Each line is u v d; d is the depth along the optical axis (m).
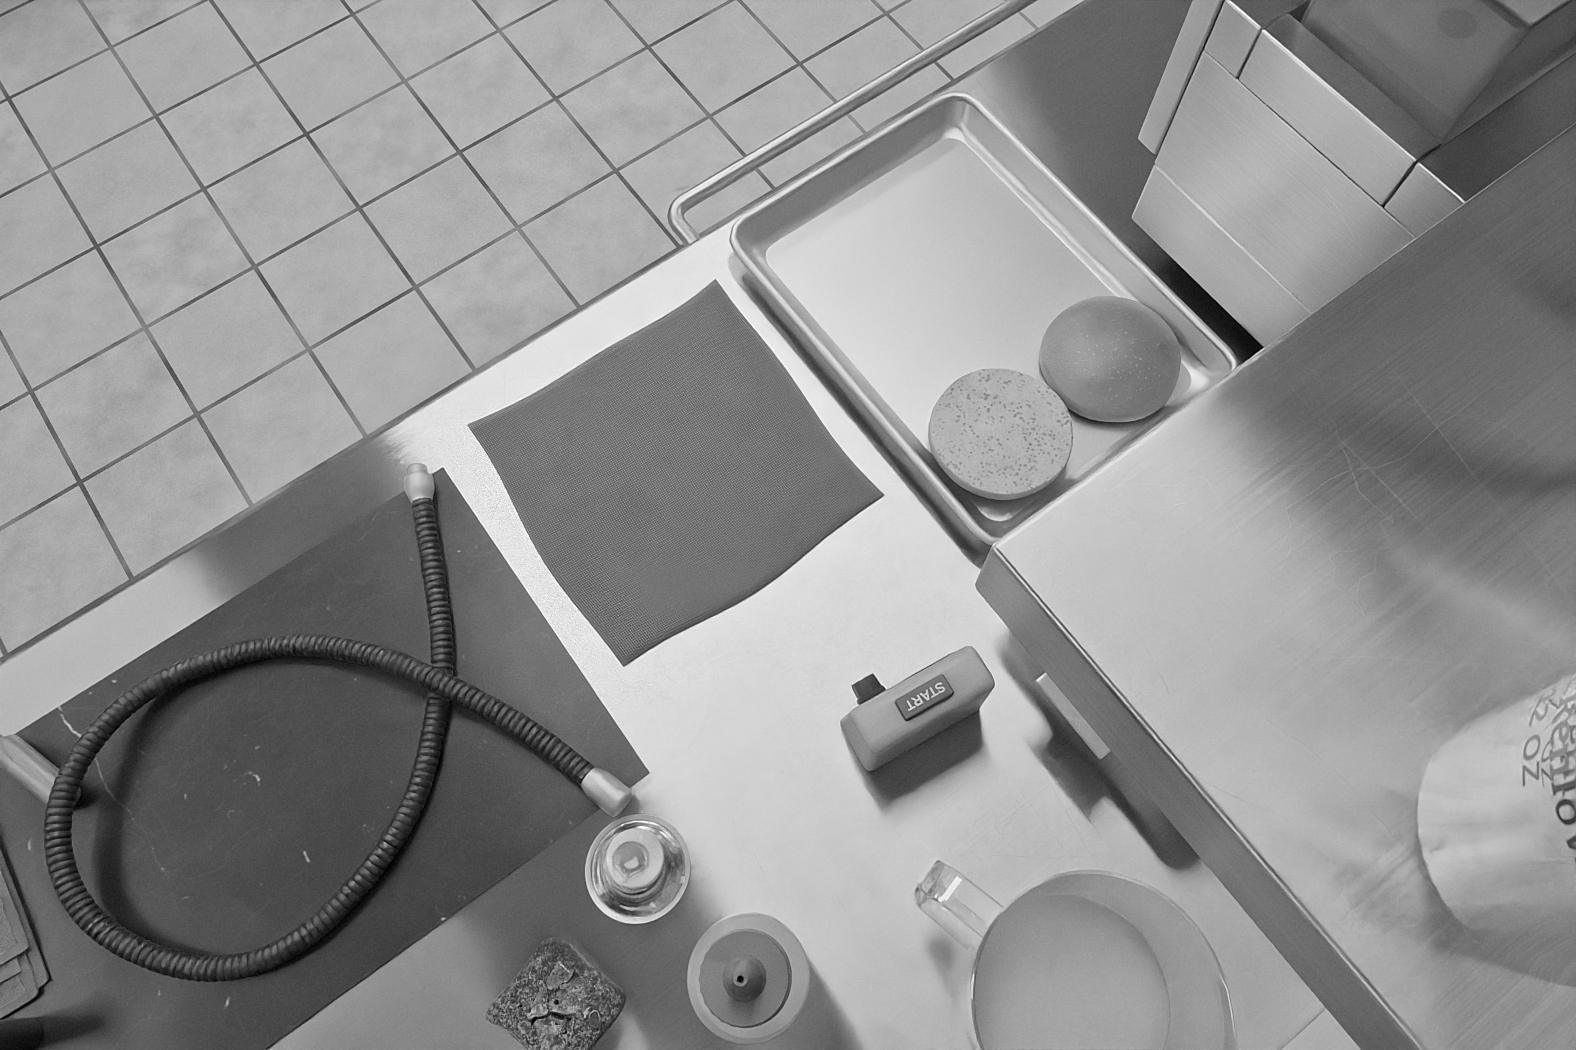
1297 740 0.240
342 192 2.009
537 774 0.723
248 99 2.090
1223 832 0.237
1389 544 0.256
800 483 0.796
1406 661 0.246
